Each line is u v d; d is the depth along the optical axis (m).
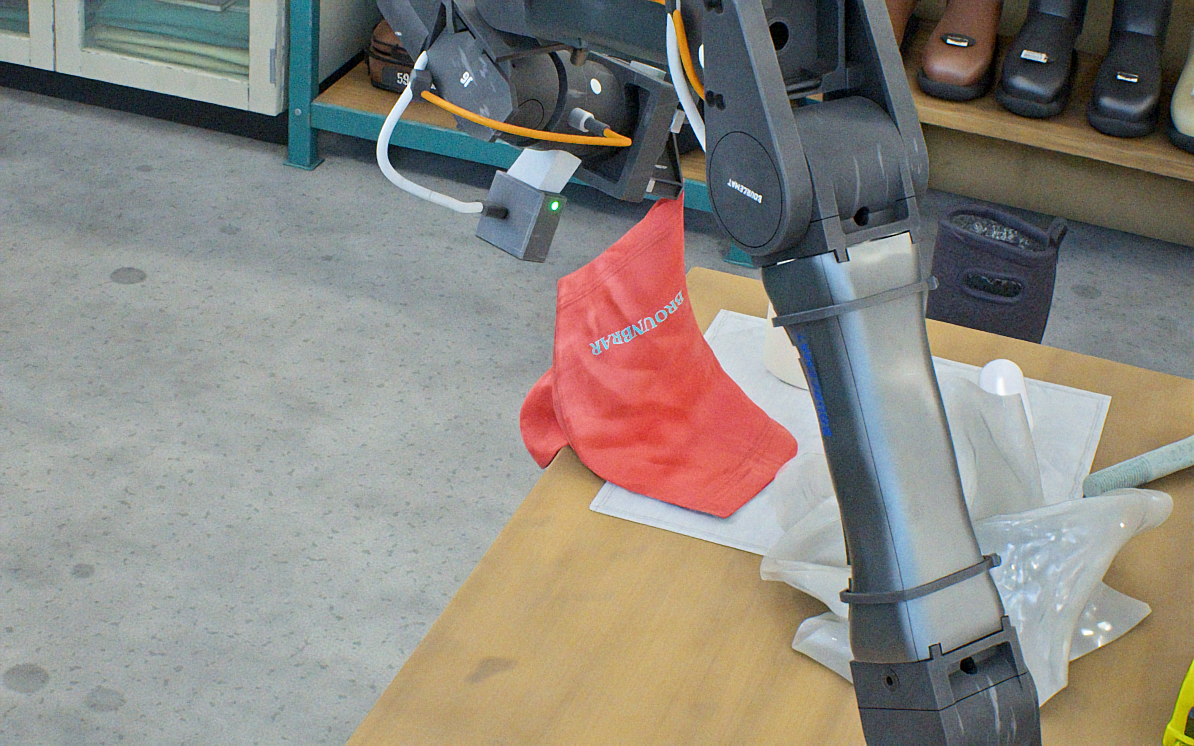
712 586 1.339
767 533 1.390
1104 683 1.264
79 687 2.448
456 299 3.296
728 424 1.476
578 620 1.303
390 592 2.642
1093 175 3.596
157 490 2.809
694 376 1.461
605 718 1.223
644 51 1.084
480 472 2.884
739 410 1.478
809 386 1.038
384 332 3.198
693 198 3.423
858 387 1.000
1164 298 3.411
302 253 3.402
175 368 3.080
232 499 2.800
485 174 3.682
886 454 0.998
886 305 1.004
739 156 1.006
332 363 3.113
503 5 1.196
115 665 2.488
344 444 2.928
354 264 3.378
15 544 2.686
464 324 3.230
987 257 2.663
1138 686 1.262
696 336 1.449
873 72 1.040
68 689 2.444
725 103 1.013
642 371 1.421
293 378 3.072
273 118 3.730
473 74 1.236
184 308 3.232
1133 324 3.329
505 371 3.116
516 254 1.297
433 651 1.270
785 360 1.549
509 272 3.379
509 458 2.917
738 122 1.001
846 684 1.258
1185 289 3.443
